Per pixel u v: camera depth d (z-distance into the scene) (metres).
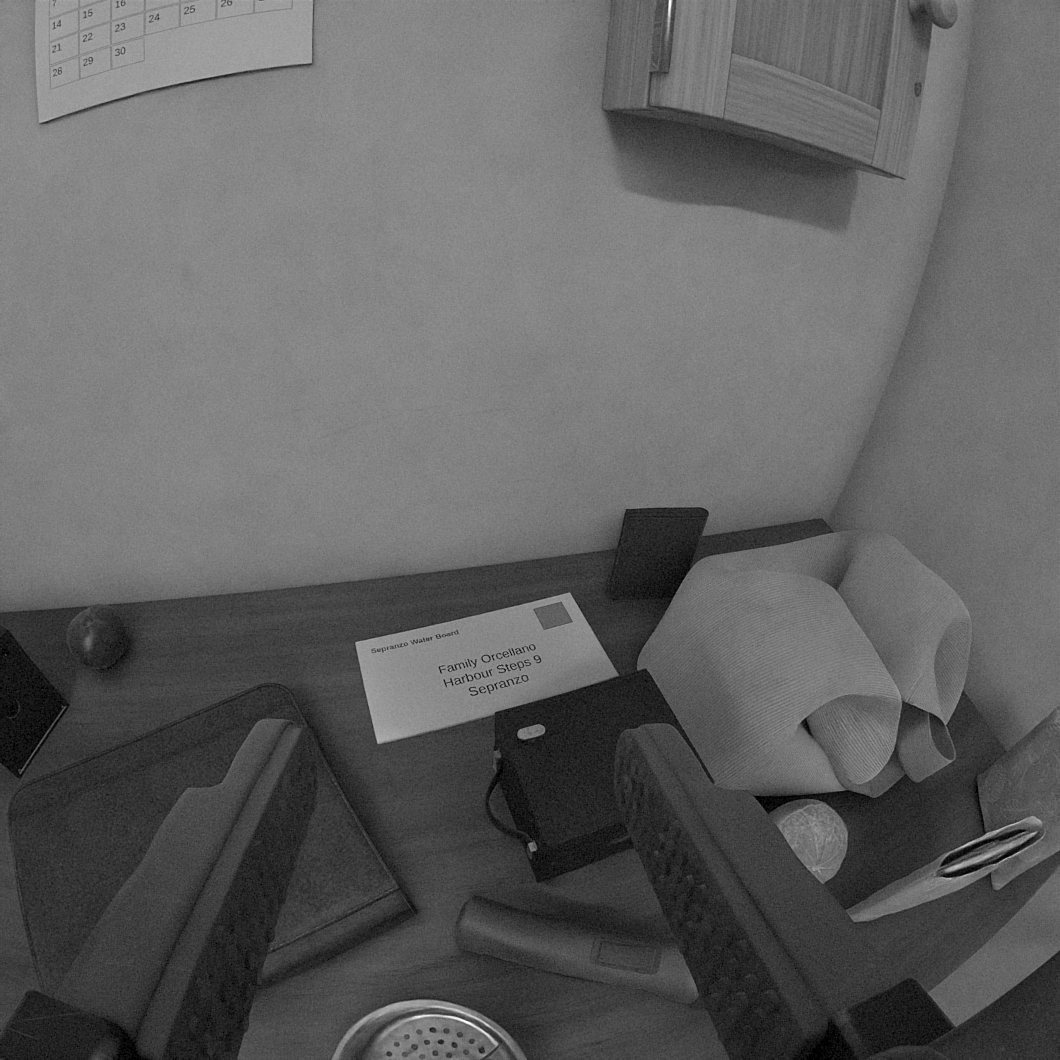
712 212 0.397
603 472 0.546
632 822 0.090
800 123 0.276
